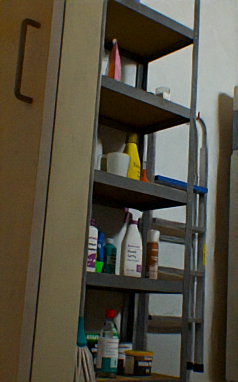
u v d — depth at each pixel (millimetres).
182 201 2366
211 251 3004
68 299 1483
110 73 2252
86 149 1582
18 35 1677
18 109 1588
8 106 1640
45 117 1484
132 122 2670
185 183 2799
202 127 3003
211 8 3261
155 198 2510
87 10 1648
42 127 1474
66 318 1472
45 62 1518
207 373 2871
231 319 2854
